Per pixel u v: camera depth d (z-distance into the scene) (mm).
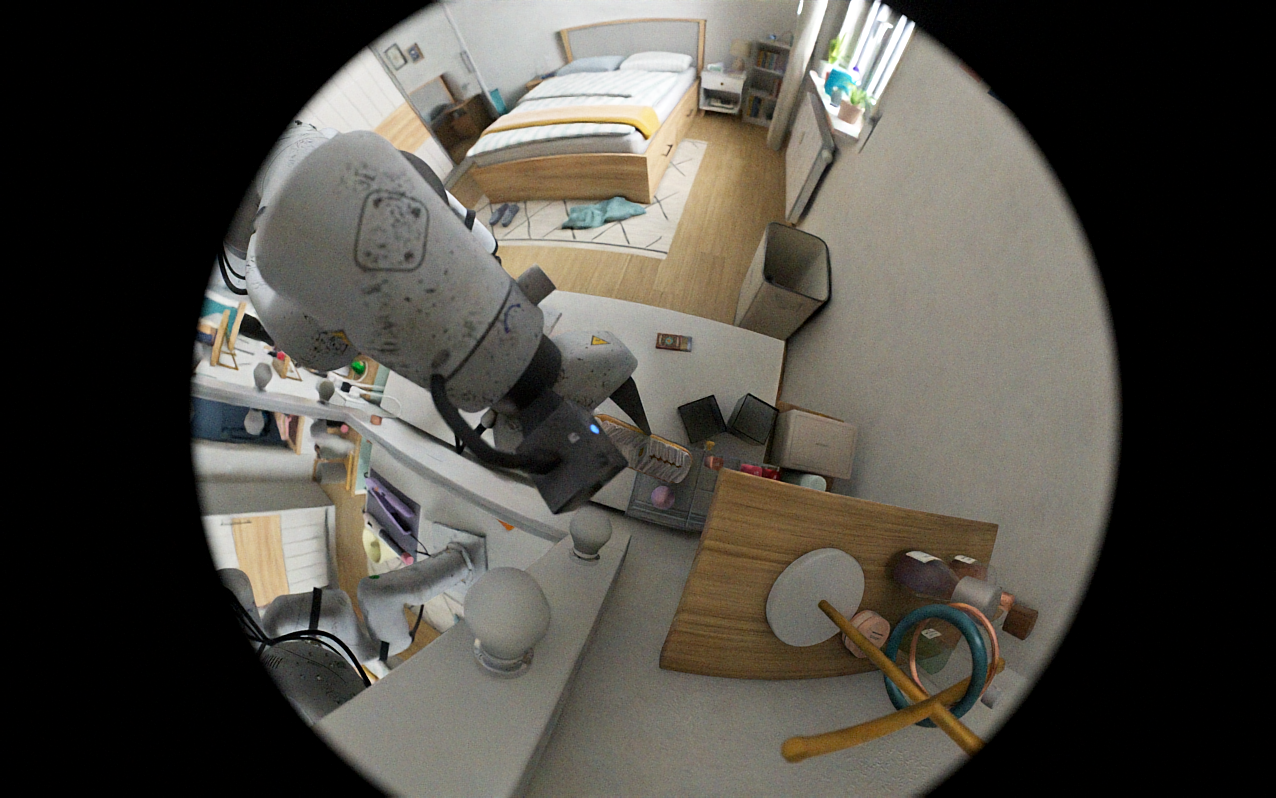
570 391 166
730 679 155
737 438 574
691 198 1550
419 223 57
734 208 1524
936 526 159
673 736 94
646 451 290
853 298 714
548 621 100
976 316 250
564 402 126
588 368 164
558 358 153
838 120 586
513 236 1573
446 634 90
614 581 260
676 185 1570
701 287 1441
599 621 200
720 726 104
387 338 66
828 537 167
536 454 103
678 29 879
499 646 78
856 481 558
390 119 723
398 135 904
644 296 1448
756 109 1550
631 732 93
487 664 81
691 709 119
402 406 629
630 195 1495
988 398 226
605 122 1012
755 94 1364
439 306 75
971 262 243
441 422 613
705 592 167
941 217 295
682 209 1533
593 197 1558
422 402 625
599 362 167
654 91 1092
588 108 1047
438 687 57
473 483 347
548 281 120
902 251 455
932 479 324
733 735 95
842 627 114
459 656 81
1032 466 131
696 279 1450
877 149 472
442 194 91
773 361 593
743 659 156
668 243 1491
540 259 1528
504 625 82
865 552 163
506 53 1031
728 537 172
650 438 289
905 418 433
